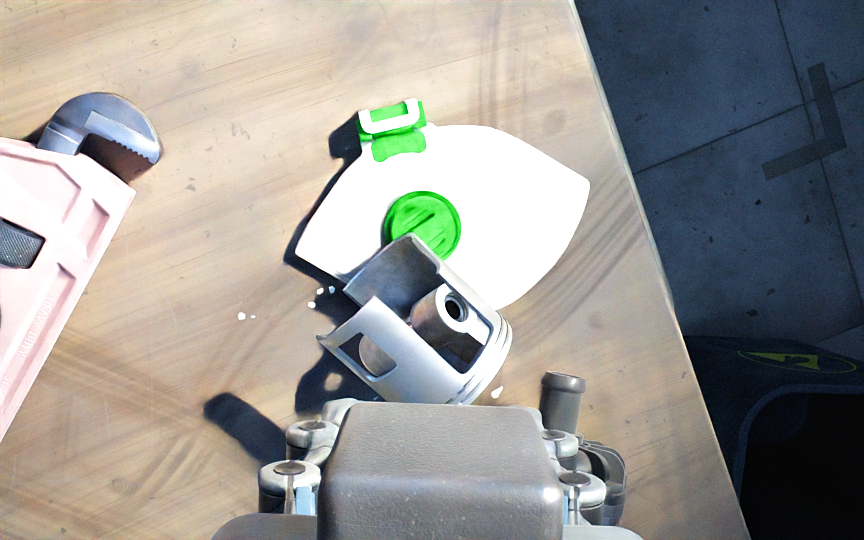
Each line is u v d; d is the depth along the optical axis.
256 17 0.384
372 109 0.397
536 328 0.427
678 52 1.284
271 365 0.413
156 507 0.418
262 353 0.411
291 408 0.418
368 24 0.390
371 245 0.400
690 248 1.342
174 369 0.407
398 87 0.397
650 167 1.314
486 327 0.367
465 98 0.402
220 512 0.423
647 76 1.284
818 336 1.397
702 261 1.348
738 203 1.339
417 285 0.402
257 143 0.394
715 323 1.370
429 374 0.349
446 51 0.397
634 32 1.270
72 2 0.373
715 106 1.306
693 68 1.291
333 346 0.354
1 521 0.410
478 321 0.365
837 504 1.214
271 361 0.413
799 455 1.366
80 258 0.373
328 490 0.100
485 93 0.403
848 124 1.338
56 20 0.373
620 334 0.433
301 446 0.219
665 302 0.433
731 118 1.312
